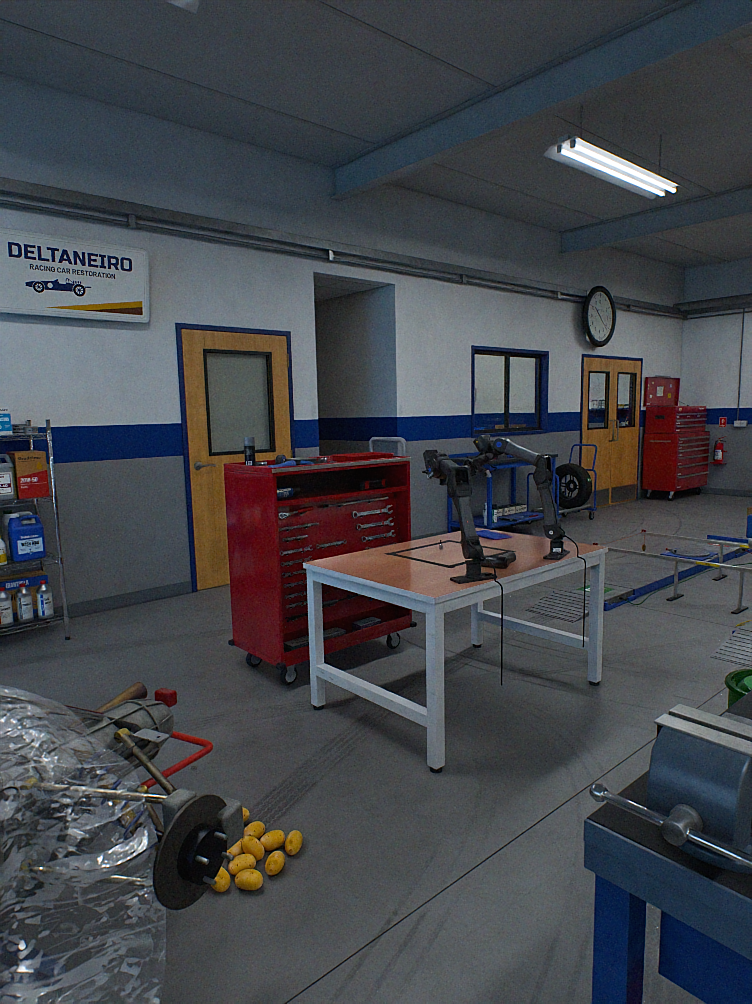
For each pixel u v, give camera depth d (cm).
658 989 158.9
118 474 476.8
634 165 482.3
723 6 337.5
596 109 473.3
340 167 569.7
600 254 866.3
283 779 253.5
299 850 212.2
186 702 323.4
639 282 939.5
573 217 740.9
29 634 430.4
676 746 76.2
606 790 79.0
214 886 192.9
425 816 228.6
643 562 562.4
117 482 476.9
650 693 322.6
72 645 407.9
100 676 358.1
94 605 473.6
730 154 563.8
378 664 366.9
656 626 420.4
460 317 700.0
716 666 354.1
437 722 252.1
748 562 584.9
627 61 376.8
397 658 375.2
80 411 455.5
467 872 200.6
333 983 162.5
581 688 330.0
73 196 430.8
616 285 899.6
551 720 296.8
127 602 489.4
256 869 203.7
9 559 411.9
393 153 521.2
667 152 556.4
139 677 355.6
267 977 164.6
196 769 262.0
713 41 340.1
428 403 680.3
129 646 404.0
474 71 416.5
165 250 484.2
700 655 370.2
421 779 251.5
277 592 324.4
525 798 237.9
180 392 500.8
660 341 997.0
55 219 433.9
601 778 249.7
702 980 87.9
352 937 176.6
